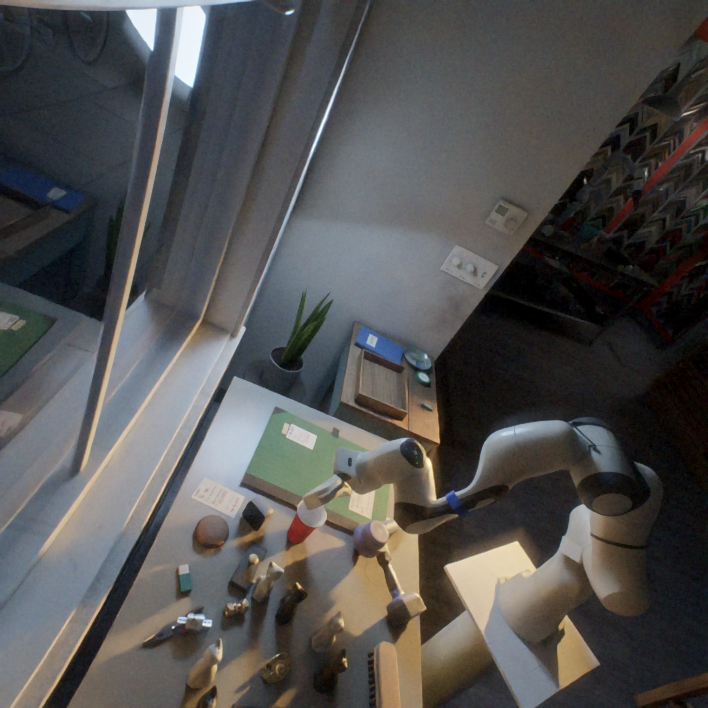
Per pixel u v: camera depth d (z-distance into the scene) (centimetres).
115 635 100.8
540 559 279.5
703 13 152.2
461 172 177.9
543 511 310.6
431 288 205.5
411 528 108.7
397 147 175.0
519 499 308.5
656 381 503.3
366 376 189.4
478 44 156.6
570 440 100.7
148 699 96.8
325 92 109.0
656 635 280.0
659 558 329.8
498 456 104.7
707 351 462.7
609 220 641.4
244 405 157.1
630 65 157.7
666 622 290.7
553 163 173.9
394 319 216.0
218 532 120.8
